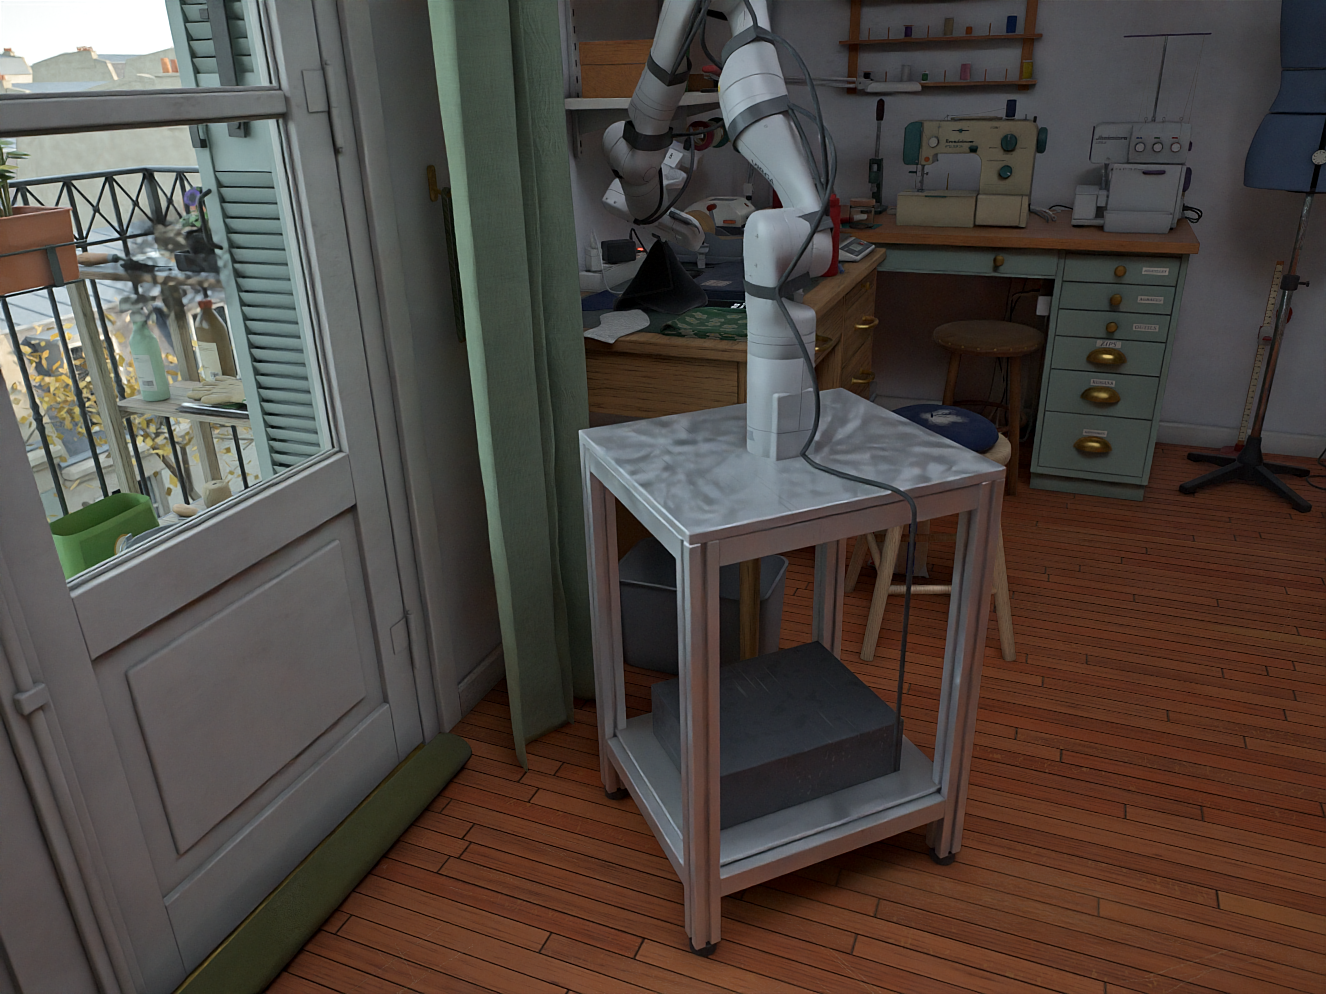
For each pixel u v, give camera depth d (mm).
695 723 1256
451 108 1352
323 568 1566
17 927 1142
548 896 1540
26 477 1083
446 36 1317
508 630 1660
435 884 1568
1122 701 1971
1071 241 2616
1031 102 3074
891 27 3143
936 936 1451
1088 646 2159
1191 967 1390
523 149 1472
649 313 1926
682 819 1476
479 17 1356
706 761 1297
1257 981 1366
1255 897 1503
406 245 1637
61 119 1076
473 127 1404
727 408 1570
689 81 2374
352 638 1656
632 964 1419
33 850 1148
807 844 1437
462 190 1390
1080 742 1855
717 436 1451
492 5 1360
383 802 1651
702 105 2488
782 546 1212
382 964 1429
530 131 1453
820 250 1261
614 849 1630
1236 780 1747
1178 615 2270
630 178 1588
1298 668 2062
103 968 1243
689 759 1288
